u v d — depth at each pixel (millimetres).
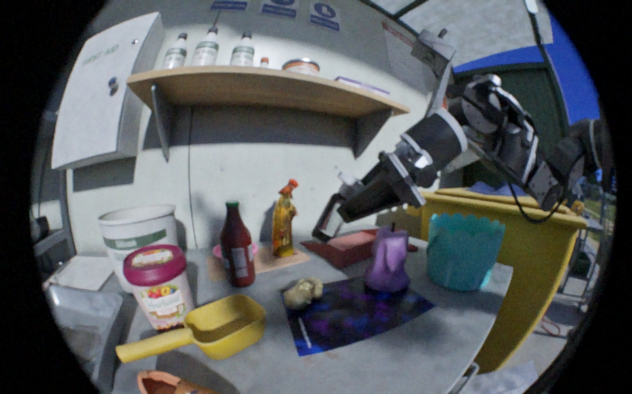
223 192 529
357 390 125
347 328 233
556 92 357
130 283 128
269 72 342
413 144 161
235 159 535
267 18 479
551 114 499
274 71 347
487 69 899
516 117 132
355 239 620
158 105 284
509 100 105
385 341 199
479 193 527
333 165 707
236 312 235
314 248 521
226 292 305
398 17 788
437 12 646
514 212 337
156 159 404
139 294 135
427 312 244
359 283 360
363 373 150
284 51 546
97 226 284
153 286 146
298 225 666
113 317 94
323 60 626
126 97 230
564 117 366
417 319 232
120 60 166
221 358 146
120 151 259
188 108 432
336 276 393
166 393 61
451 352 147
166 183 432
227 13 396
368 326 234
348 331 226
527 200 352
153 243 243
